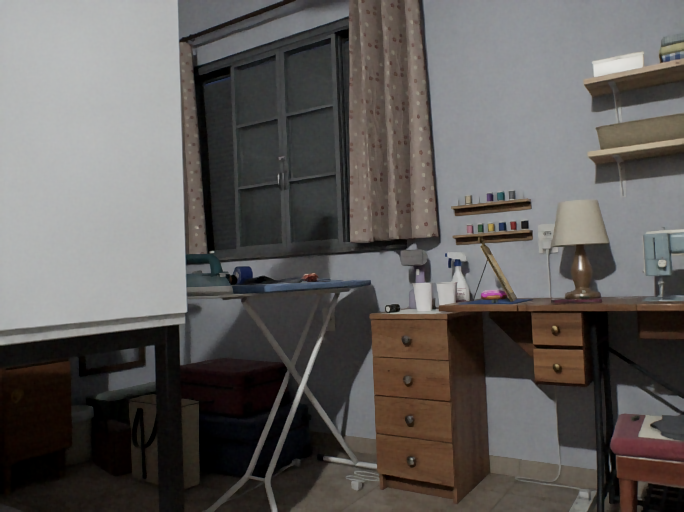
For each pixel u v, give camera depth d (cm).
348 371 288.8
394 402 228.4
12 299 99.2
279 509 217.6
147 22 127.3
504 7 247.3
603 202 225.4
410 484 230.2
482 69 252.4
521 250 242.6
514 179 244.4
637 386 218.5
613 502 193.1
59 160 107.9
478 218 252.9
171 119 131.8
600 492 182.0
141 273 122.4
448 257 250.2
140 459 254.7
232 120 337.3
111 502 231.5
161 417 129.7
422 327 222.1
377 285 280.2
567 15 233.3
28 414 249.5
